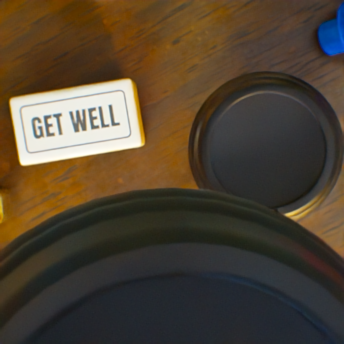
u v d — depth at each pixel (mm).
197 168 365
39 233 107
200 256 99
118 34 465
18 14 466
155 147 467
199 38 464
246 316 102
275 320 103
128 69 465
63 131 439
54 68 467
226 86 366
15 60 467
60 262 99
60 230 105
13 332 96
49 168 469
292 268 101
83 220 106
